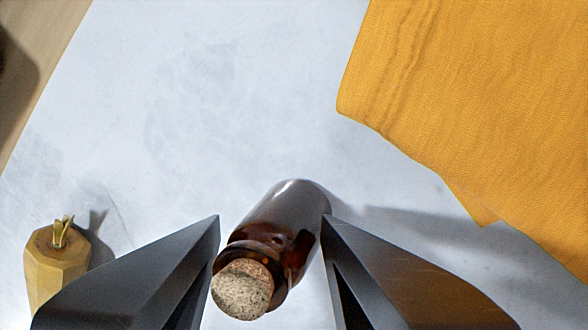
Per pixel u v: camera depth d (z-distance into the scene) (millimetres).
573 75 80
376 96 113
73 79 172
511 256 126
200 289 125
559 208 100
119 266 101
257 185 162
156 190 187
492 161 103
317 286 175
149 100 162
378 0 100
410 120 111
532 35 81
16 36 172
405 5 97
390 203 139
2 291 303
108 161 190
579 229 100
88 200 210
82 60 164
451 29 92
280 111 140
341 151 138
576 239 102
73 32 159
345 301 114
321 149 141
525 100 89
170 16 137
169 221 193
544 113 88
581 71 78
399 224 142
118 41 152
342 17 112
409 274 85
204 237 122
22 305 300
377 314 84
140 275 96
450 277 81
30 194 228
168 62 148
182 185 179
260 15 123
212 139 159
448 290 76
